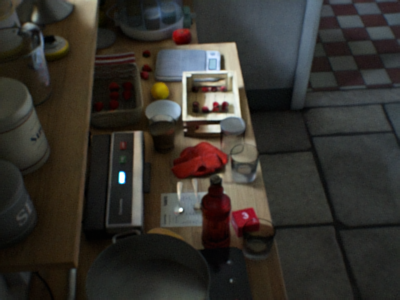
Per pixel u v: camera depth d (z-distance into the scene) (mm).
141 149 1634
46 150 912
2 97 819
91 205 1505
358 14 3717
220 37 2660
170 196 1597
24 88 833
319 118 3038
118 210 1479
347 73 3294
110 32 2201
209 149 1704
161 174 1656
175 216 1548
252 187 1616
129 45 2164
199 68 1951
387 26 3615
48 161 915
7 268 785
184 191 1610
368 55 3408
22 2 1189
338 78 3264
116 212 1475
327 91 3189
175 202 1582
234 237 1498
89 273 1223
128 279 1343
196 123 1708
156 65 1980
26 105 816
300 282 2352
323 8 3771
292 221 2569
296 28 2646
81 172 897
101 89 1924
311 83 3237
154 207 1572
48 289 1346
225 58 2035
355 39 3523
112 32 2196
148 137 1763
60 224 827
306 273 2381
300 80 2906
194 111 1808
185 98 1764
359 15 3708
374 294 2310
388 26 3614
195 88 1873
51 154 926
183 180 1639
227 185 1623
